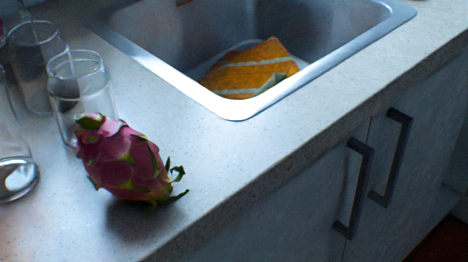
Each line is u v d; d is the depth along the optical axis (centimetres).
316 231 84.1
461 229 164.7
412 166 104.1
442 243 160.7
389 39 81.3
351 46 79.6
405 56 77.4
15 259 50.7
